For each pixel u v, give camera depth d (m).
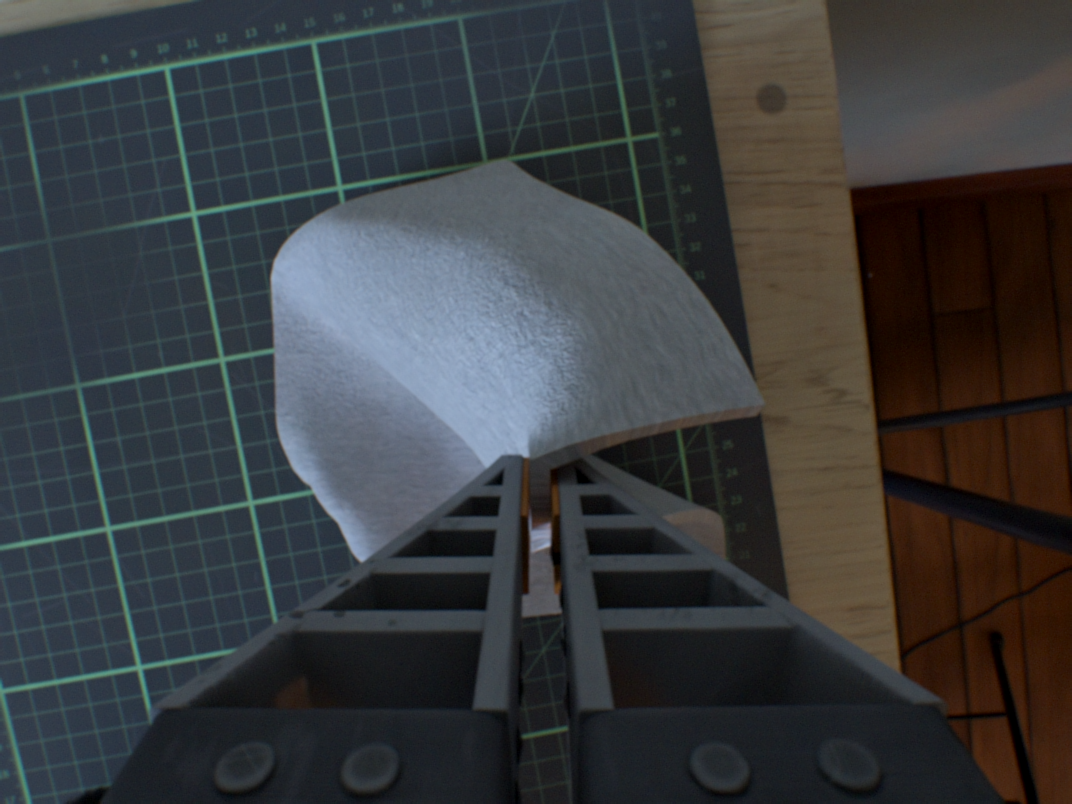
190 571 0.230
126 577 0.229
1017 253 1.121
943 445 1.135
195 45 0.222
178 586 0.230
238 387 0.227
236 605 0.231
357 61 0.224
